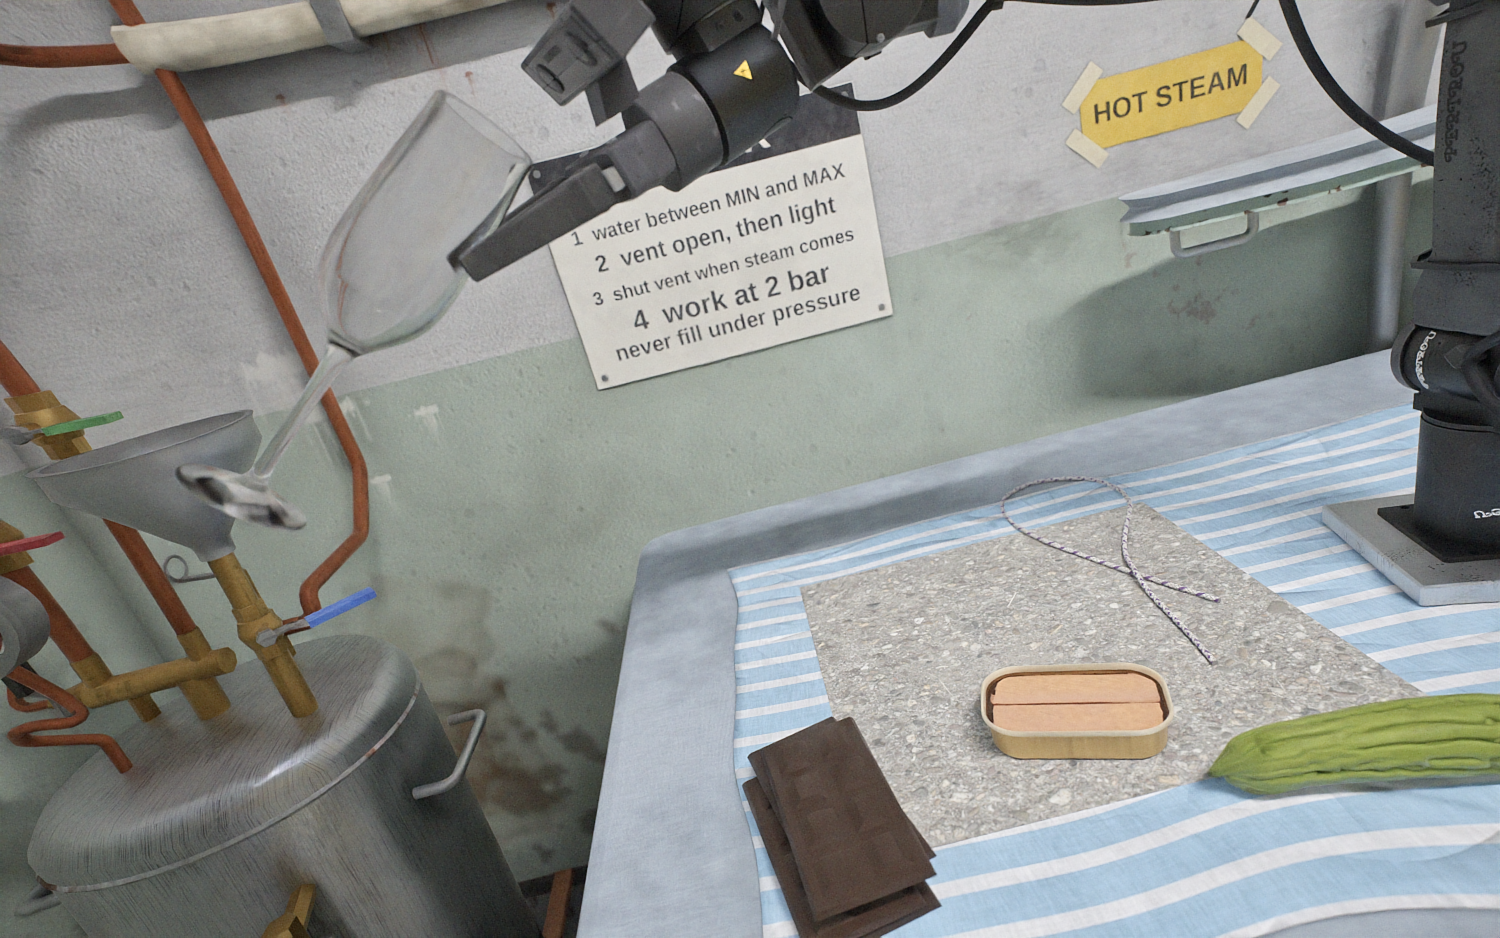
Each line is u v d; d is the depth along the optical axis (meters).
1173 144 0.896
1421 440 0.548
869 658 0.607
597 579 1.020
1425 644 0.493
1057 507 0.763
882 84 0.847
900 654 0.602
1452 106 0.471
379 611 1.008
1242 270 0.953
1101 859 0.406
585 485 0.973
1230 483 0.730
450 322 0.892
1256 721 0.464
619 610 1.038
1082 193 0.905
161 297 0.858
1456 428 0.521
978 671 0.563
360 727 0.662
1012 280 0.932
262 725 0.659
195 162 0.817
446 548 0.986
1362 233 0.951
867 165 0.871
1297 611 0.545
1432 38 0.844
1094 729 0.460
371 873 0.664
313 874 0.634
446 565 0.994
